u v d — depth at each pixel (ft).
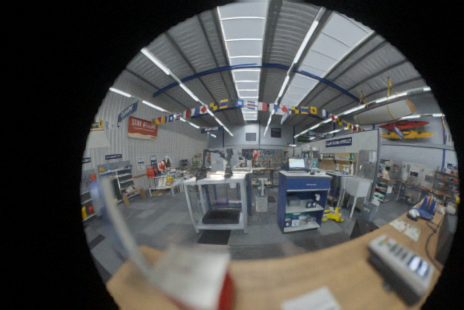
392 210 6.665
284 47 7.060
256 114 32.952
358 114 9.182
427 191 4.118
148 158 11.658
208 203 6.394
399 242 0.564
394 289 0.221
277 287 0.479
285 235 5.193
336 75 10.277
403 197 7.903
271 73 13.320
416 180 8.260
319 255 0.699
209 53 6.137
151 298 0.198
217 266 0.334
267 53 8.305
